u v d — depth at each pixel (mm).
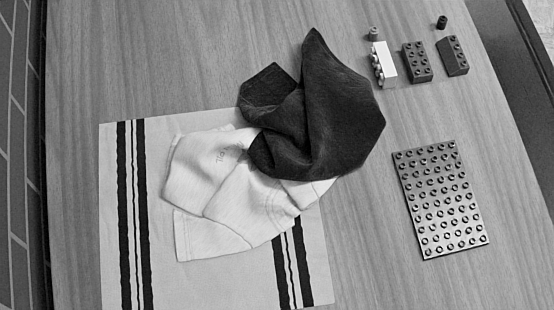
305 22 965
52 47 964
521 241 797
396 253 798
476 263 787
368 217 821
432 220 809
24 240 812
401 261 793
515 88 1470
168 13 983
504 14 1573
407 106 894
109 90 922
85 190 851
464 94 900
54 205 842
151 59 944
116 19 983
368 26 959
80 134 891
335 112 863
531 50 952
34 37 1020
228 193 821
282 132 835
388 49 939
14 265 755
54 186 855
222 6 985
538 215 812
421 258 793
